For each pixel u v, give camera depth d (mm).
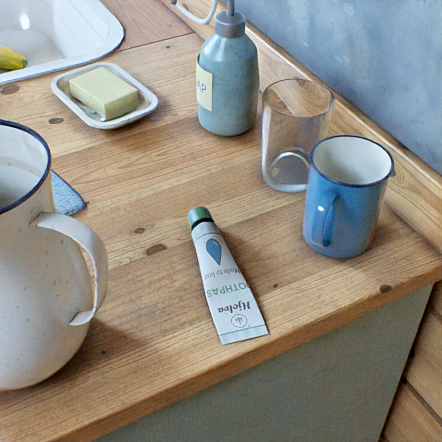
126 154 764
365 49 669
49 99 844
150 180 731
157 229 675
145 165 749
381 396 822
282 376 660
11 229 428
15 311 462
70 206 690
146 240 663
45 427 514
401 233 675
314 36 738
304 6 736
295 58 822
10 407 526
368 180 655
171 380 546
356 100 709
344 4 675
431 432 826
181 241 663
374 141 628
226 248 634
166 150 770
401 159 659
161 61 916
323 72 745
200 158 760
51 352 497
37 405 527
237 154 767
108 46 935
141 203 703
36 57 1156
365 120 697
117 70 859
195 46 947
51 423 516
